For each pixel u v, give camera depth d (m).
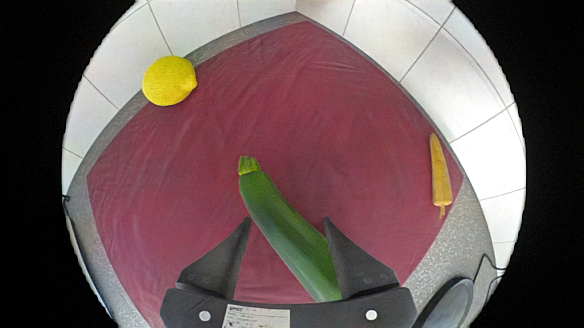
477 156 0.190
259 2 0.234
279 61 0.247
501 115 0.110
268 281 0.170
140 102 0.214
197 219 0.180
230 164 0.199
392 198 0.204
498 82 0.089
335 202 0.198
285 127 0.216
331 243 0.130
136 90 0.213
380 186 0.207
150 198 0.179
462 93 0.162
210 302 0.065
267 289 0.167
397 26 0.178
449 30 0.111
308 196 0.197
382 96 0.246
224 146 0.204
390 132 0.229
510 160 0.120
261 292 0.166
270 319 0.061
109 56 0.113
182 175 0.191
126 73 0.168
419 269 0.182
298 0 0.269
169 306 0.056
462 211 0.210
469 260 0.187
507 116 0.099
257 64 0.242
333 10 0.240
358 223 0.194
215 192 0.190
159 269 0.157
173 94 0.176
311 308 0.067
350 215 0.195
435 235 0.195
